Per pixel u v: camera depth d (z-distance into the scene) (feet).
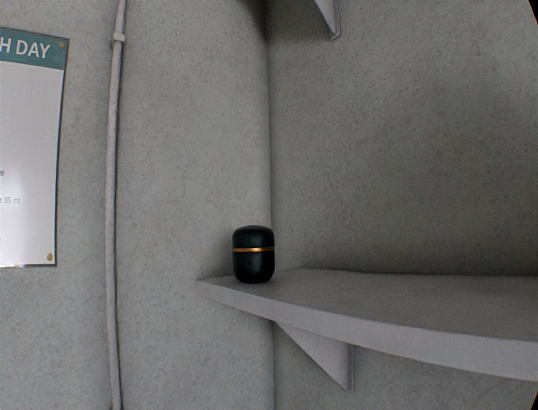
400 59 1.359
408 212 1.335
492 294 0.713
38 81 1.306
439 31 1.175
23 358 1.194
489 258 1.004
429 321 0.588
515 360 0.388
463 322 0.539
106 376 1.448
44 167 1.320
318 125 1.844
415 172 1.305
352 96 1.621
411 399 1.259
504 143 0.955
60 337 1.321
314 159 1.870
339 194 1.699
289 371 2.013
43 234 1.303
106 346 1.465
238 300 1.142
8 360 1.147
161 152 1.733
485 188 1.026
